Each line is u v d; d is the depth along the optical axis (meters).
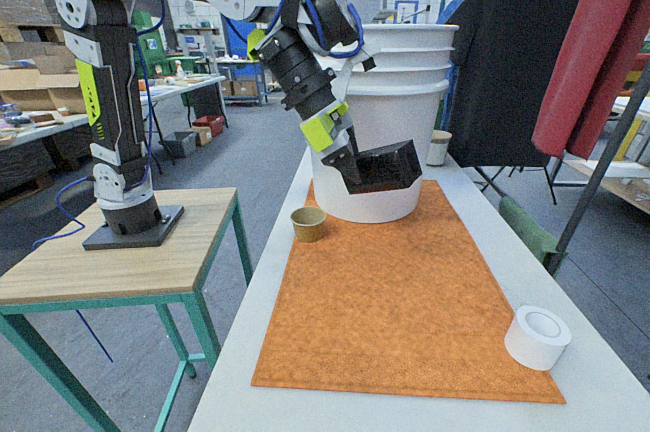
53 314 1.470
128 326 1.406
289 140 3.973
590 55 0.754
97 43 0.394
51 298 0.462
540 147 0.919
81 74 0.418
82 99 2.074
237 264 1.789
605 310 1.471
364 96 0.485
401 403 0.324
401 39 0.438
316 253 0.545
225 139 4.031
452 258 0.531
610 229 2.090
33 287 0.472
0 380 1.186
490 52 1.066
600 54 0.731
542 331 0.368
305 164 0.945
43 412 1.083
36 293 0.461
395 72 0.463
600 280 1.652
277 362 0.362
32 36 4.728
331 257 0.535
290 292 0.462
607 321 1.414
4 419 1.063
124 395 1.133
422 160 0.598
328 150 0.328
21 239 2.028
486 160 1.291
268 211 2.337
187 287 0.475
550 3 0.996
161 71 6.822
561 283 1.634
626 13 0.736
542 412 0.316
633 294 1.561
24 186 2.766
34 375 1.203
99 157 0.502
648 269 1.728
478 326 0.406
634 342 1.316
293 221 0.554
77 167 3.145
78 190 2.686
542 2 0.995
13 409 1.092
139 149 0.533
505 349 0.375
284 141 3.936
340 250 0.553
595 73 0.750
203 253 0.545
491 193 2.584
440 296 0.453
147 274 0.497
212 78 3.991
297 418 0.312
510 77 1.120
